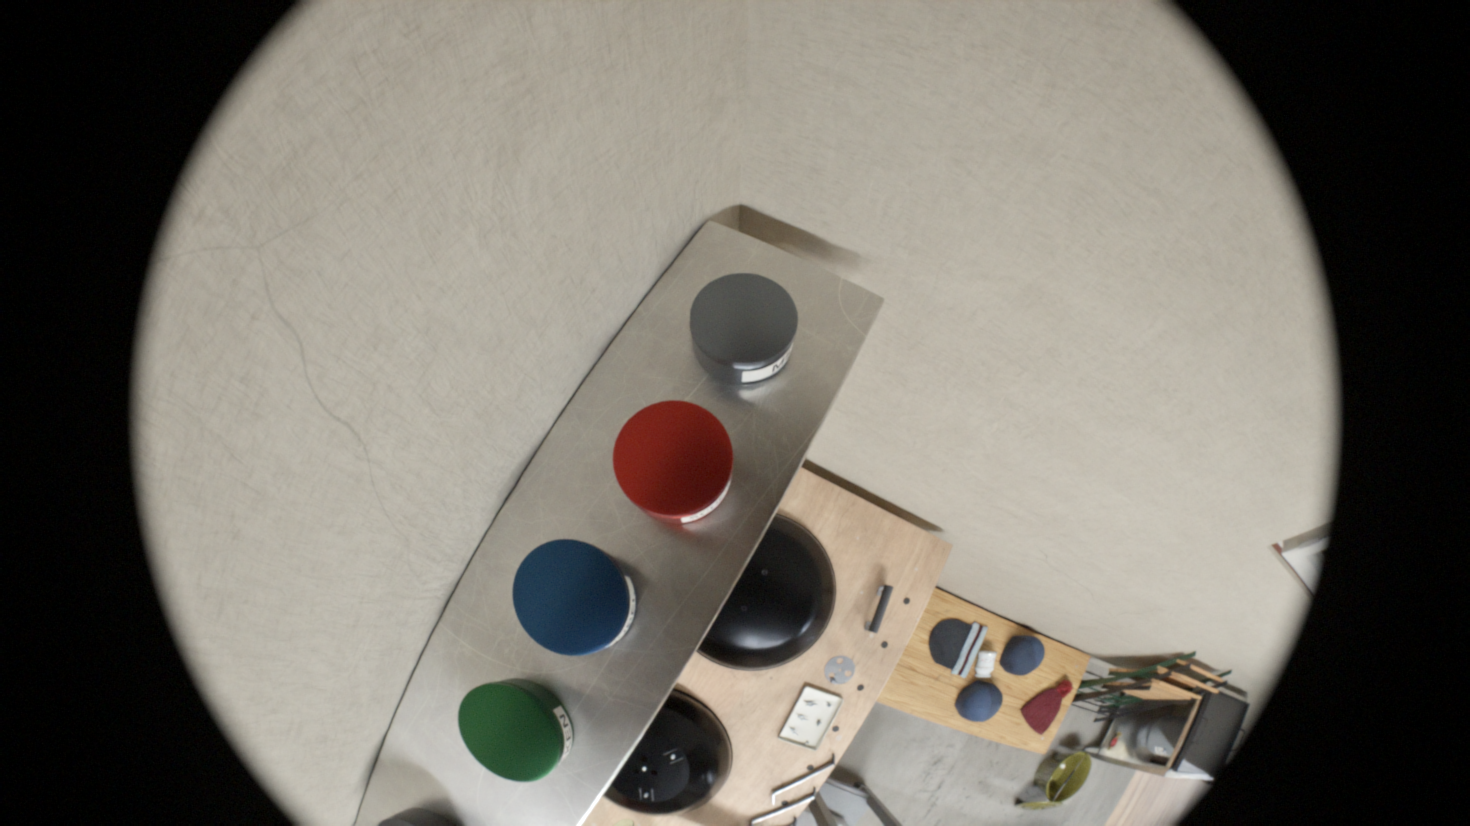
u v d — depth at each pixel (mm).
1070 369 526
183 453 98
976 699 1500
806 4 311
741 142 504
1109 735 1517
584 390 457
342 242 159
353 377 202
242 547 144
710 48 335
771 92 424
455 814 296
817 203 539
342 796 245
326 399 188
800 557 1085
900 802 1597
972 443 808
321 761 217
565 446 438
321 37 81
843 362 473
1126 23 163
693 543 411
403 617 321
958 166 394
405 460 271
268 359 141
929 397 765
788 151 489
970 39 269
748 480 431
